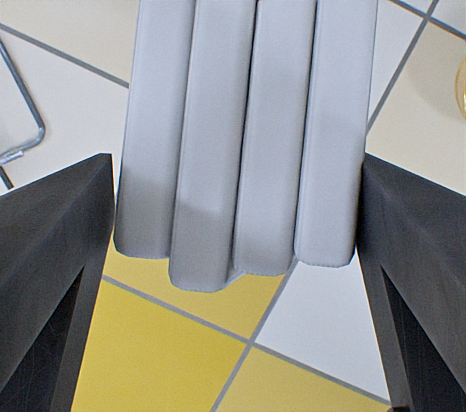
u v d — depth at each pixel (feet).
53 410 0.392
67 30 1.580
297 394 1.749
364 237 0.457
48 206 0.394
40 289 0.363
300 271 1.692
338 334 1.723
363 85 0.450
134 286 1.690
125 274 1.684
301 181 0.454
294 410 1.756
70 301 0.418
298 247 0.450
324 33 0.452
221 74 0.454
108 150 1.630
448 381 0.394
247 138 0.455
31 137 1.621
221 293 1.697
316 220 0.448
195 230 0.453
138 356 1.722
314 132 0.451
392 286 0.423
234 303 1.703
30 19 1.573
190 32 0.465
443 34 1.599
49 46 1.585
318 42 0.453
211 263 0.453
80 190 0.415
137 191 0.461
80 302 0.427
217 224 0.453
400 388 0.406
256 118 0.454
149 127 0.461
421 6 1.587
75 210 0.408
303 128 0.457
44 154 1.629
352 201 0.449
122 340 1.713
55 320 0.412
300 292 1.701
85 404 1.742
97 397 1.739
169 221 0.462
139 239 0.460
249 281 1.694
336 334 1.723
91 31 1.581
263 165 0.453
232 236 0.458
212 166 0.453
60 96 1.606
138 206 0.460
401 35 1.598
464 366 0.321
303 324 1.716
